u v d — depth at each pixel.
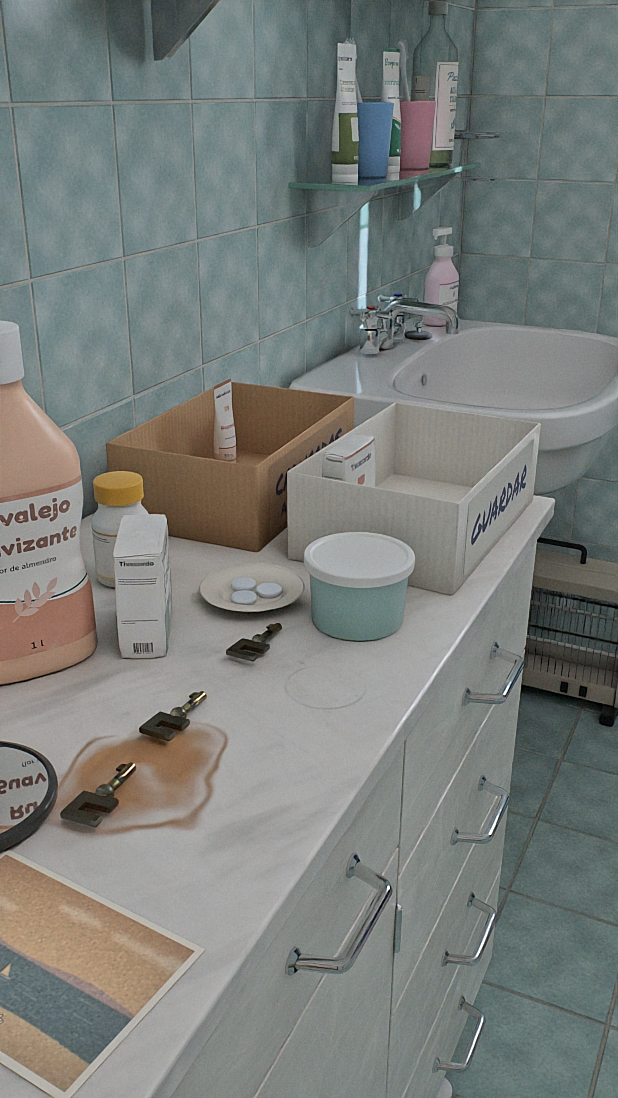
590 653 2.177
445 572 0.900
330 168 1.474
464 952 1.207
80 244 0.995
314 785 0.660
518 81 1.935
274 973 0.615
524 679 2.194
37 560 0.742
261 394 1.211
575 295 2.041
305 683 0.773
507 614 1.063
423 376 1.625
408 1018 0.987
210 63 1.142
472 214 2.067
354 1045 0.819
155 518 0.837
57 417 1.012
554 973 1.524
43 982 0.513
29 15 0.877
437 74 1.571
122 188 1.039
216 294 1.248
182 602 0.893
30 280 0.941
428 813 0.904
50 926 0.547
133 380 1.121
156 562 0.771
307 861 0.596
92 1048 0.478
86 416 1.057
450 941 1.111
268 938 0.557
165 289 1.144
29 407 0.710
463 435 1.121
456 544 0.886
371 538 0.872
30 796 0.631
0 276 0.903
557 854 1.760
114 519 0.890
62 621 0.769
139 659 0.804
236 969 0.524
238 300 1.300
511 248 2.060
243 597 0.881
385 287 1.762
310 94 1.376
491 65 1.944
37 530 0.731
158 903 0.564
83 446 1.060
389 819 0.789
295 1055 0.682
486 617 0.973
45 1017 0.494
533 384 1.789
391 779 0.773
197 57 1.117
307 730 0.716
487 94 1.967
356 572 0.811
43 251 0.948
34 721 0.725
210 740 0.705
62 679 0.777
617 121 1.888
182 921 0.552
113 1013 0.496
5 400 0.695
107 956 0.528
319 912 0.673
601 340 1.709
